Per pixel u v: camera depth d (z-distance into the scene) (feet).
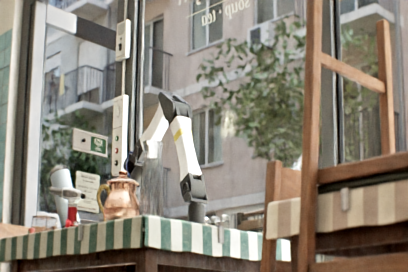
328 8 9.196
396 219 5.311
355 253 6.752
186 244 7.328
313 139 5.881
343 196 5.678
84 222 15.307
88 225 7.649
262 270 6.518
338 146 8.917
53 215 14.723
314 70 6.004
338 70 6.322
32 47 14.806
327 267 5.453
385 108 6.848
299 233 5.740
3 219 14.420
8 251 8.866
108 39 16.380
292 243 6.214
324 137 9.000
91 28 16.034
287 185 6.698
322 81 9.130
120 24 12.333
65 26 15.485
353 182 5.675
